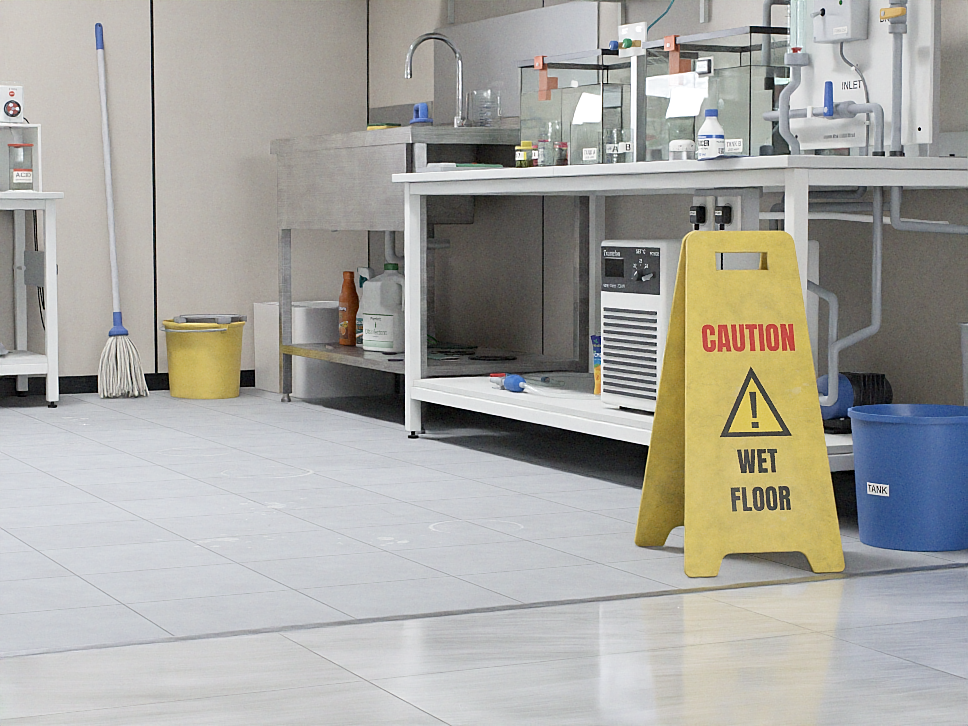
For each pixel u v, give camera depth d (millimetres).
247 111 7579
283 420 6390
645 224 5933
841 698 2701
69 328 7340
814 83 4584
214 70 7513
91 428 6152
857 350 5022
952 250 4680
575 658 2946
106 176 7243
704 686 2770
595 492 4718
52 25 7242
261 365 7491
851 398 4400
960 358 4667
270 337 7389
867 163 4125
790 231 4092
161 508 4464
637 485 4840
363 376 7249
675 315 3789
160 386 7489
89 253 7354
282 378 7000
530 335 6621
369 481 4917
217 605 3350
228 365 7139
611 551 3887
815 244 4864
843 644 3041
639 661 2926
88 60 7307
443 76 7147
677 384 3837
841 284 5073
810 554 3644
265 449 5594
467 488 4789
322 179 6554
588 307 6204
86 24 7295
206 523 4245
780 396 3692
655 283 4714
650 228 5908
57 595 3439
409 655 2967
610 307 4911
